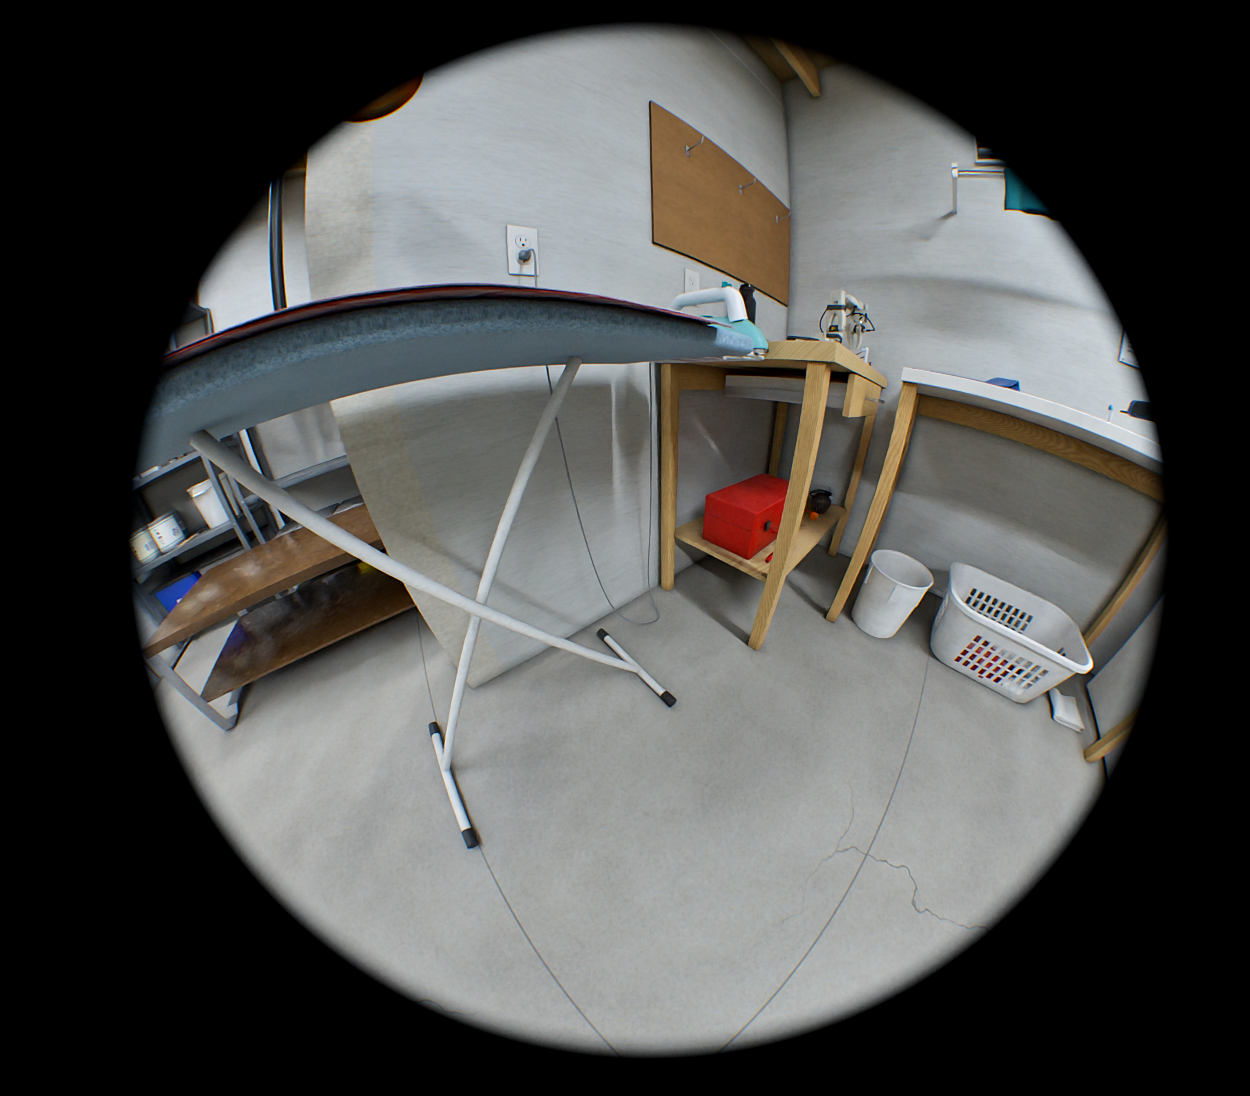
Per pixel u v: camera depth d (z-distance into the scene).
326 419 1.205
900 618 0.819
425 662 0.839
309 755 0.459
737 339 0.368
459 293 0.154
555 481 0.729
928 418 0.874
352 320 0.115
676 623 1.030
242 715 0.455
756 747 0.628
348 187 0.174
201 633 0.662
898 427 0.618
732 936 0.274
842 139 0.504
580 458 0.753
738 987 0.186
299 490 1.210
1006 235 0.338
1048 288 0.321
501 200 0.352
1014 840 0.228
